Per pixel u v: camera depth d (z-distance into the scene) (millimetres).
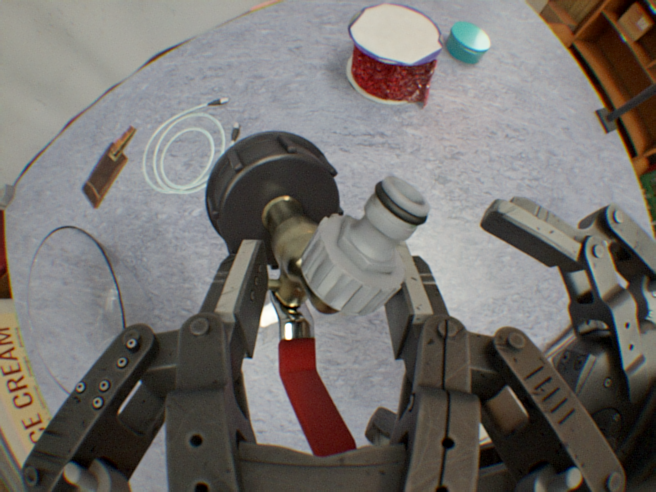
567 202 391
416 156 409
